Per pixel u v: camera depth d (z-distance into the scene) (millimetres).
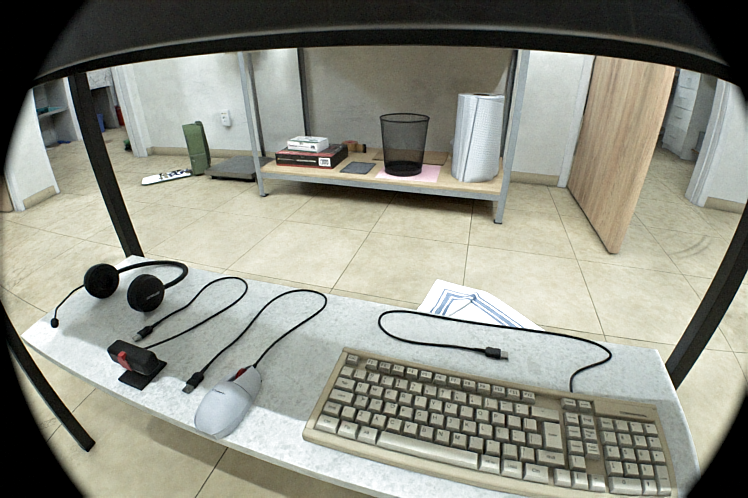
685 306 1089
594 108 1700
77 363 465
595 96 1692
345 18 111
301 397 439
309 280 1239
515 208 1803
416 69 2001
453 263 1338
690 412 734
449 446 371
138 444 684
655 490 296
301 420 410
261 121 2445
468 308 1102
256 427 399
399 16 106
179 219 1690
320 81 2189
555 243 1477
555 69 1796
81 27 137
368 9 108
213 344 516
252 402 425
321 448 379
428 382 442
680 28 84
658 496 298
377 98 2149
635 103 1239
